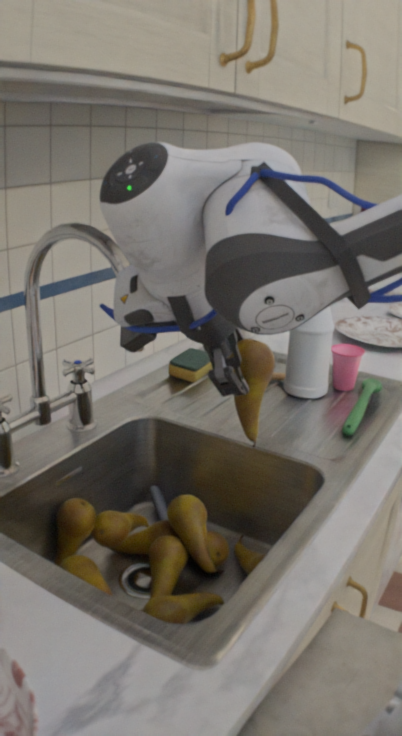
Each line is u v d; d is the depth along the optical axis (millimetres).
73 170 958
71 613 570
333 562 665
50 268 973
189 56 641
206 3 645
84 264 1045
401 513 1484
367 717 520
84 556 834
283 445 944
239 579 879
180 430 995
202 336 621
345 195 418
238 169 460
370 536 1034
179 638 544
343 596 958
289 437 970
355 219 412
